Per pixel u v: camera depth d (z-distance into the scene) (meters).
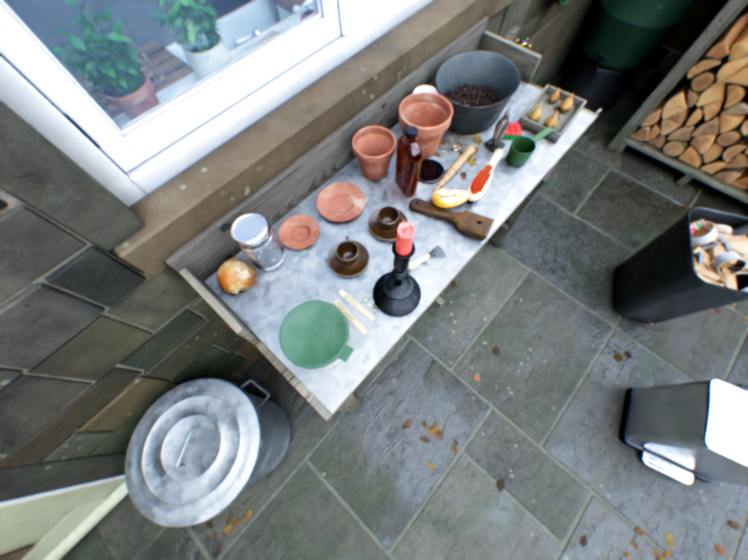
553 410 1.494
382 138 0.941
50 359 0.706
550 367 1.575
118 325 0.786
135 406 1.043
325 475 1.400
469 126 1.019
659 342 1.617
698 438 1.093
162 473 0.955
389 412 1.502
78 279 0.638
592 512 1.332
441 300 1.494
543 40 1.784
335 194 0.956
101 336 0.769
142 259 0.690
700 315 1.672
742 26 1.587
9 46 0.454
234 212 0.789
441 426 1.473
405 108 0.952
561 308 1.700
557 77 2.469
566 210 1.961
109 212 0.604
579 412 1.489
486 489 1.370
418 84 1.044
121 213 0.622
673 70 1.670
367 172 0.951
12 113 0.453
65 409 0.833
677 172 2.065
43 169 0.492
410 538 1.305
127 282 0.728
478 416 1.489
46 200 0.519
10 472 0.819
